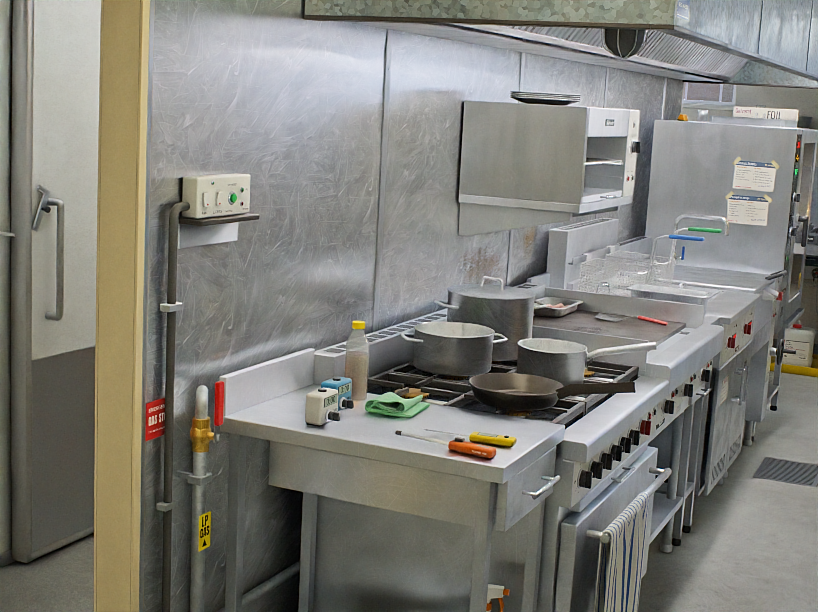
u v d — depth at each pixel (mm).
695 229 5575
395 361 3794
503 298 3860
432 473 2889
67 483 4530
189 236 2917
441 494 2887
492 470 2769
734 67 7091
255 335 3256
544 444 3012
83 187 4423
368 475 2963
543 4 3003
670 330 4617
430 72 4066
